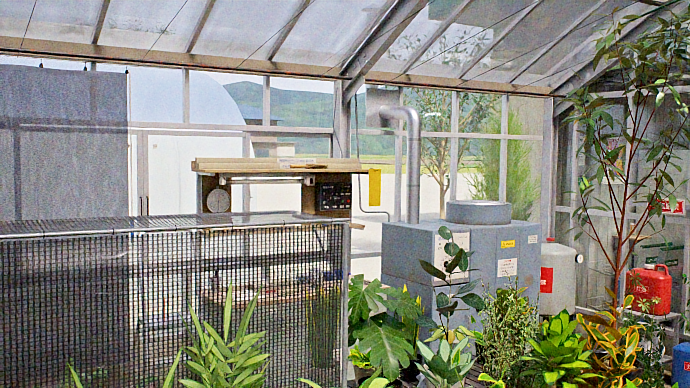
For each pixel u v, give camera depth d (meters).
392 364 2.453
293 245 2.103
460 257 2.719
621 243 2.651
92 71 3.936
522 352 2.409
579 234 2.646
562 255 5.623
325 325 2.196
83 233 1.758
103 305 1.799
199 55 4.441
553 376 2.096
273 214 2.355
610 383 2.395
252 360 1.801
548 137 6.290
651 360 3.932
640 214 5.602
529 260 5.159
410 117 5.005
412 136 5.002
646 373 3.909
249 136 4.733
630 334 2.345
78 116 3.935
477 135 5.899
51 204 3.893
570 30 5.444
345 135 5.095
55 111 3.879
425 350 2.319
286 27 4.481
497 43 5.340
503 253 5.001
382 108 5.312
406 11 4.359
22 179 3.751
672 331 5.387
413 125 4.994
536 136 6.304
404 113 5.057
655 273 5.183
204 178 4.244
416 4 4.219
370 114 5.300
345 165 4.716
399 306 2.542
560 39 5.540
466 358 2.338
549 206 6.386
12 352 1.693
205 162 4.201
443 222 5.173
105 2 3.809
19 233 1.761
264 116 4.811
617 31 2.748
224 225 1.970
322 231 2.159
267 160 4.431
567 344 2.172
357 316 2.484
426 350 2.320
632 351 2.309
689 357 4.954
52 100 3.862
